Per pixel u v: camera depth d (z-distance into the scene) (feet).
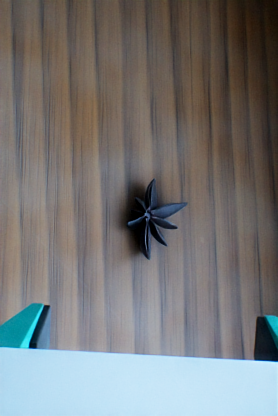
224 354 1.345
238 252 1.407
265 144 1.491
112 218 1.326
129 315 1.294
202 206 1.402
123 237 1.325
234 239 1.411
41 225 1.273
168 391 0.409
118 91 1.393
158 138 1.401
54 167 1.307
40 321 0.769
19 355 0.444
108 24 1.420
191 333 1.330
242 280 1.396
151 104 1.413
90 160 1.337
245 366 0.446
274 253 1.437
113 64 1.403
